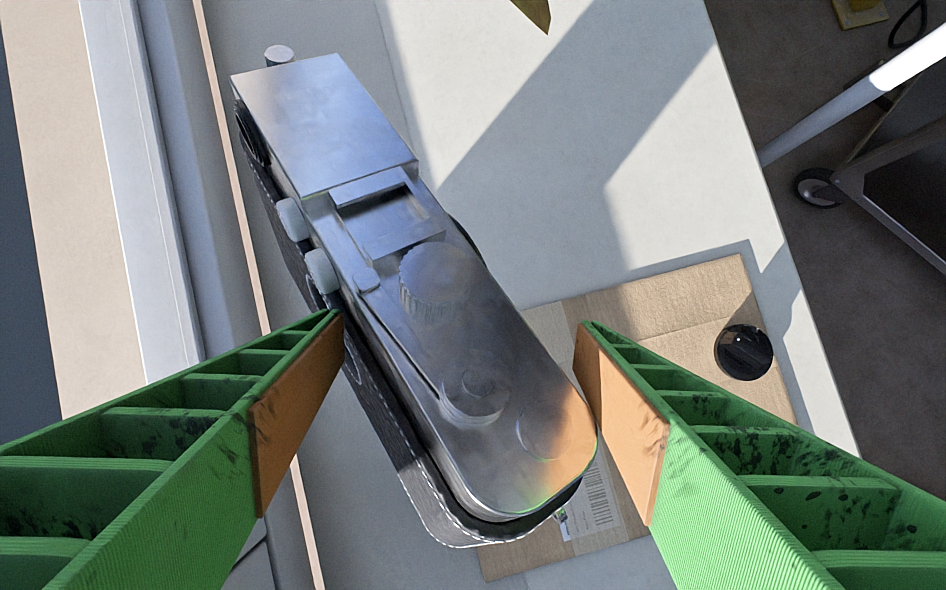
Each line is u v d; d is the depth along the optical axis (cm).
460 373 9.0
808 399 40.6
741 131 43.5
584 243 41.9
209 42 43.6
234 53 43.5
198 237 35.7
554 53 44.1
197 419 5.9
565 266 41.6
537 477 8.7
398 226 11.0
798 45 129.8
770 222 42.5
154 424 5.9
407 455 11.5
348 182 11.0
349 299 10.6
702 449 5.8
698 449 5.8
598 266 41.7
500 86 43.6
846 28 129.9
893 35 124.9
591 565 38.6
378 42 43.9
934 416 118.1
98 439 5.9
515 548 38.2
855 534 5.4
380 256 10.0
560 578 38.4
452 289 9.9
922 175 104.8
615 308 40.8
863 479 5.4
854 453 40.1
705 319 40.8
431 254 10.2
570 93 43.6
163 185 35.3
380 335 9.6
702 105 43.7
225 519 5.8
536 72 43.8
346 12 44.2
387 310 9.6
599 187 42.6
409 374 9.3
